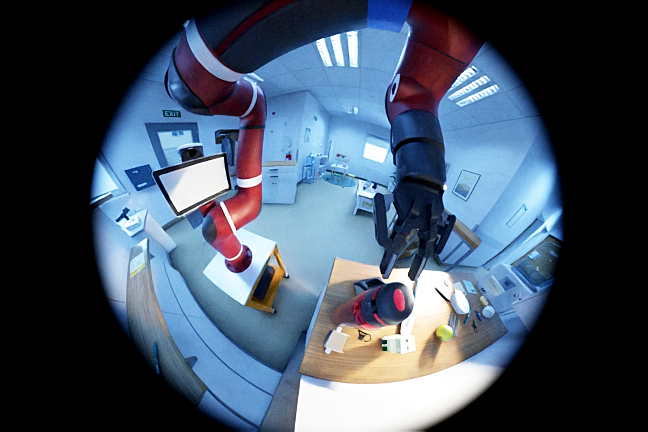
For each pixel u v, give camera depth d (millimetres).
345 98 1618
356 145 3852
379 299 80
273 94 1364
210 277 283
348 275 338
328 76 863
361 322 85
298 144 2222
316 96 1656
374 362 86
